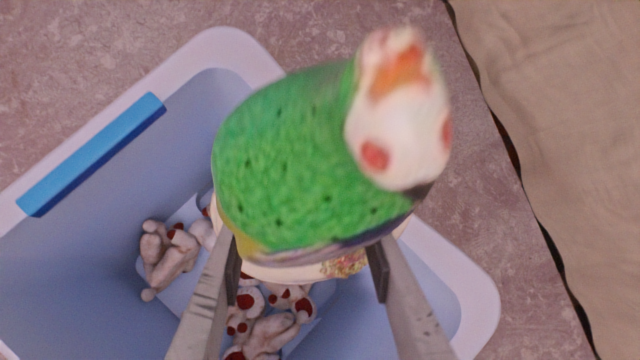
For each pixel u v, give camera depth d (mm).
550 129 636
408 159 55
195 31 667
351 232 90
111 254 499
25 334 294
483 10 664
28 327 303
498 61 682
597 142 561
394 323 111
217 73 328
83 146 293
